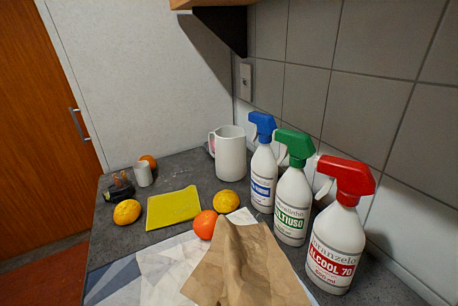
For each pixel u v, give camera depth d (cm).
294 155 38.1
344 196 29.4
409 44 30.3
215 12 59.9
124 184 62.6
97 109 66.5
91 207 164.6
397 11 30.7
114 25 60.3
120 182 63.5
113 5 58.5
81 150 145.6
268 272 40.7
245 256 41.9
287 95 56.7
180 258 44.9
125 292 39.7
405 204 35.8
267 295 35.8
